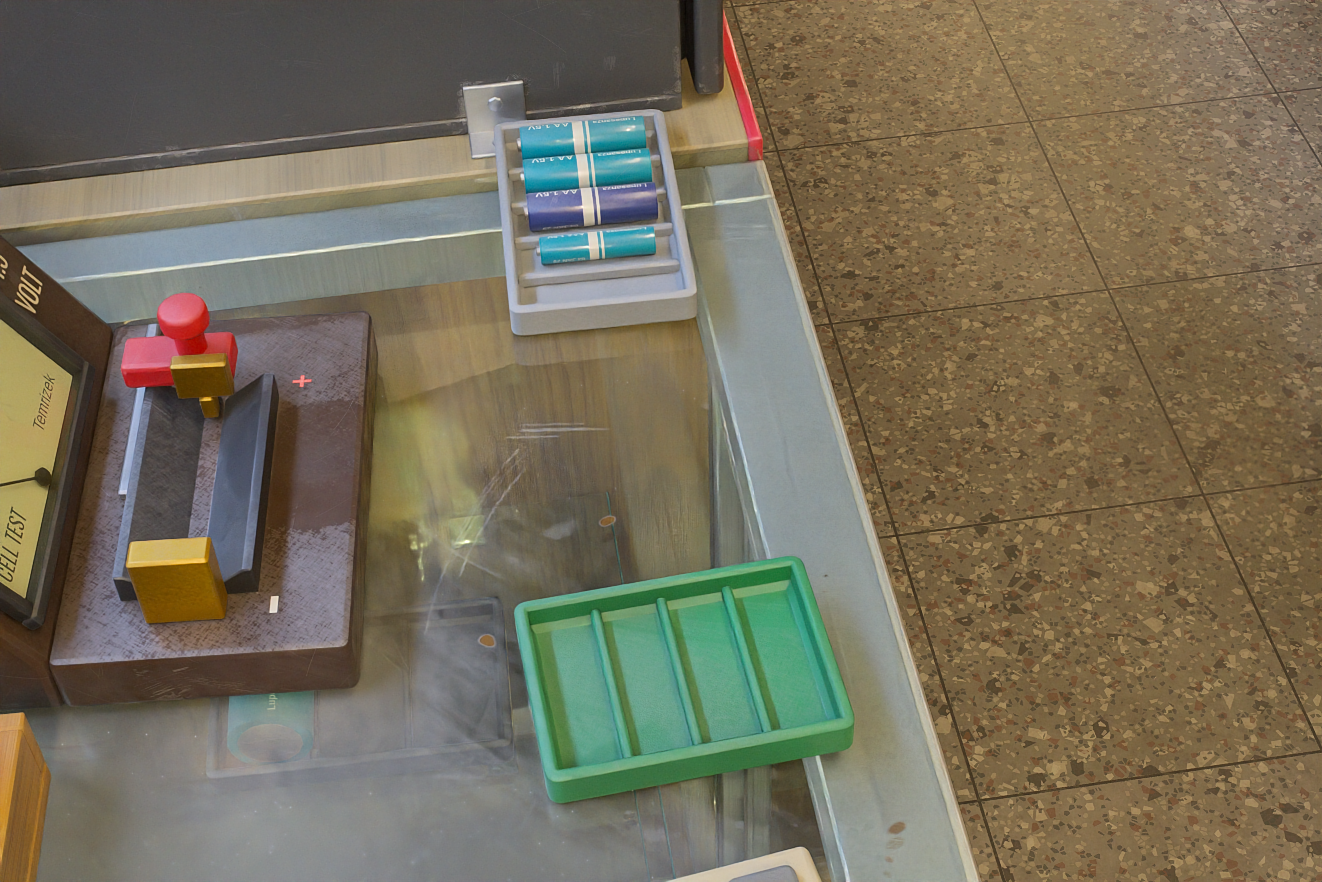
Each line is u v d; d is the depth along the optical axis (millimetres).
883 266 2124
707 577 612
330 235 767
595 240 727
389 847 1104
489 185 785
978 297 2085
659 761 565
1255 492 1880
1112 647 1756
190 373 631
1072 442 1933
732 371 707
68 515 619
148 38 743
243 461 625
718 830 1116
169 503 618
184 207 771
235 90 765
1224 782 1653
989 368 2009
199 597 582
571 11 762
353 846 1098
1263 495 1877
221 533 609
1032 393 1982
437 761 785
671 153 787
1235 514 1861
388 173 781
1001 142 2269
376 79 771
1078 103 2316
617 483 918
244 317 813
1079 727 1697
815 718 585
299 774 781
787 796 1657
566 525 933
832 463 674
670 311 709
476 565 944
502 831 1109
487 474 901
